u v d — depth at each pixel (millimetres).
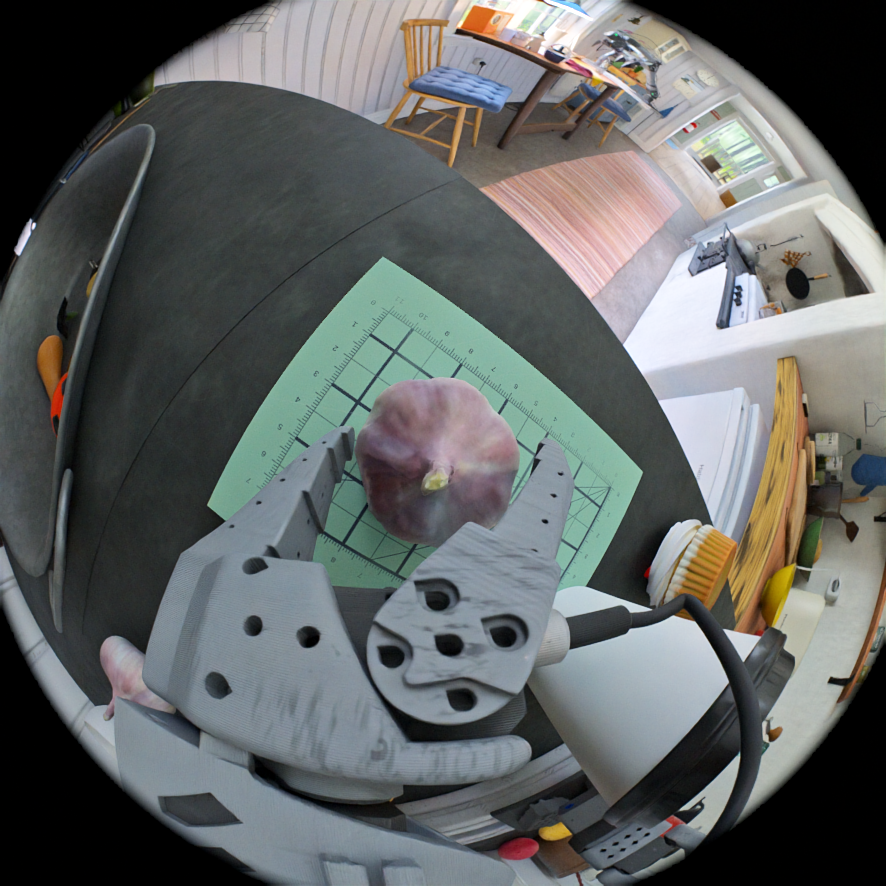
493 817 89
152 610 86
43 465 97
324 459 84
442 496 82
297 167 108
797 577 403
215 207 96
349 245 119
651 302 1397
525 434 137
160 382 94
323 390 114
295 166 108
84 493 73
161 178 74
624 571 160
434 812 106
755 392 590
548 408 141
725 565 115
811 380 365
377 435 88
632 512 161
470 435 87
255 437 106
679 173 1953
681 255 1525
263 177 103
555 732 151
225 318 104
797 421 348
